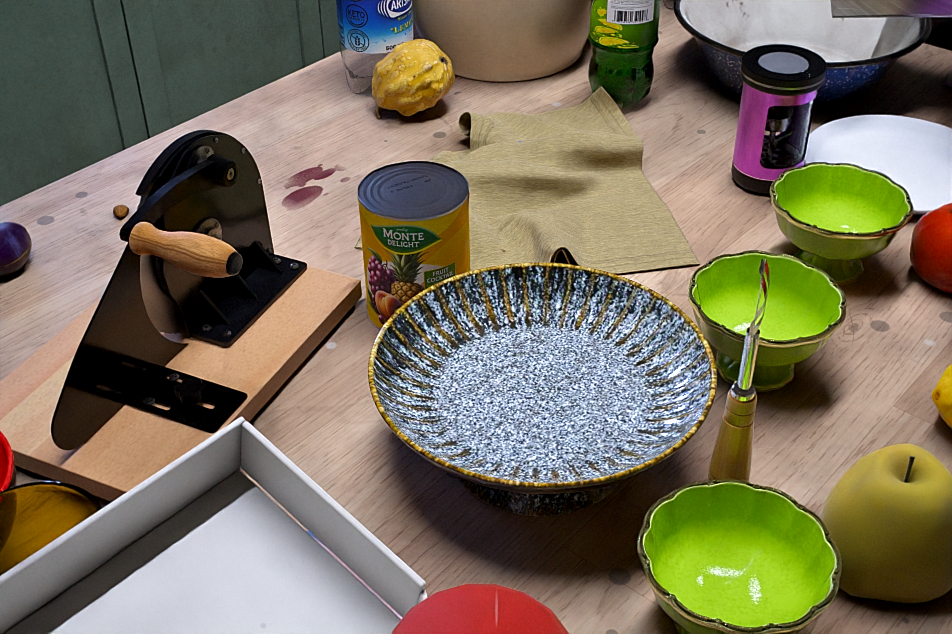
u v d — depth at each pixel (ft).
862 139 3.406
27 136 7.036
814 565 1.995
